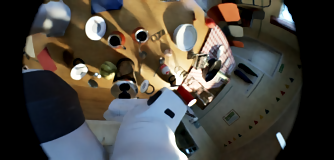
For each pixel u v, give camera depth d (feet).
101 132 4.333
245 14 2.542
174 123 0.335
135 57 1.267
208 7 3.097
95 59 0.943
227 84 7.200
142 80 1.645
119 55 1.116
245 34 4.759
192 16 1.169
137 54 1.250
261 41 3.106
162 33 1.199
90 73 1.011
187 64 1.953
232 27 2.435
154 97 0.365
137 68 1.415
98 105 4.149
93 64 0.966
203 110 9.665
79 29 0.550
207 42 1.701
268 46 2.464
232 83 6.633
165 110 0.325
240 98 5.478
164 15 1.006
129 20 0.863
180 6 0.974
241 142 3.487
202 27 1.413
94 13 0.550
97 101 3.929
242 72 5.596
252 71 4.314
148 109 0.294
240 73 5.513
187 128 8.331
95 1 0.438
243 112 4.755
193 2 0.971
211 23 1.195
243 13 2.682
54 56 0.421
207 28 1.480
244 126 4.077
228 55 2.878
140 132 0.198
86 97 3.340
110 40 0.727
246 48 5.104
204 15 1.225
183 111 0.373
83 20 0.516
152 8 0.870
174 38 1.233
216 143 6.236
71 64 0.718
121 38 0.791
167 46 1.397
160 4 0.864
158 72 1.701
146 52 1.300
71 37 0.525
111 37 0.711
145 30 0.842
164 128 0.248
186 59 1.824
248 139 2.930
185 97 1.815
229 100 6.655
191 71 2.131
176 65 1.804
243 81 5.426
